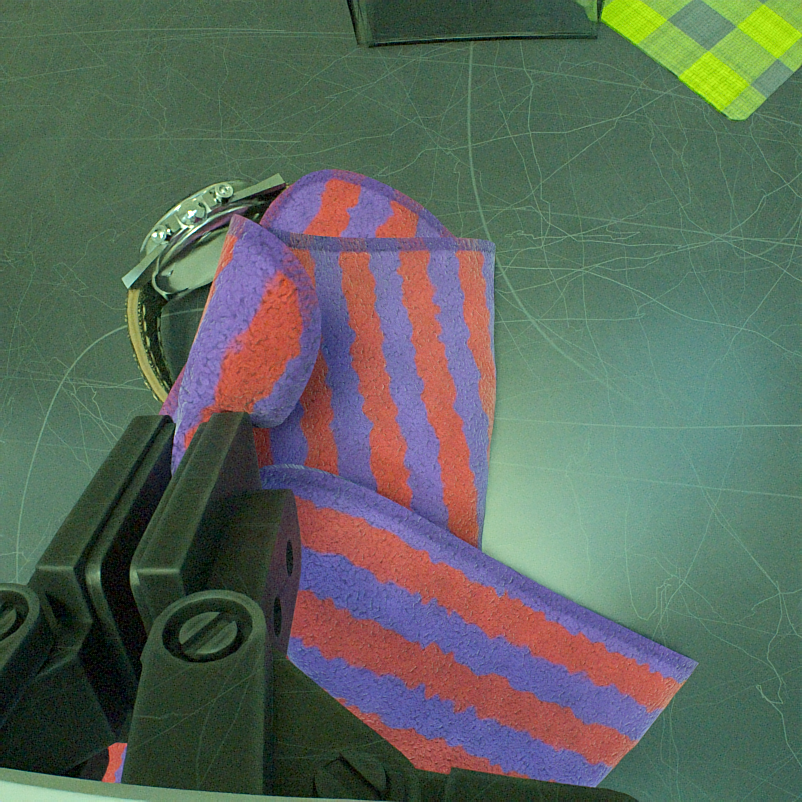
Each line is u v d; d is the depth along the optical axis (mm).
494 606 150
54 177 221
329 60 217
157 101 222
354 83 214
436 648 141
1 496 200
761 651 169
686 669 160
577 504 182
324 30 220
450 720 139
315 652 127
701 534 177
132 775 51
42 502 198
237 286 103
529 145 203
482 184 202
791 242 189
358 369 152
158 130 219
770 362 183
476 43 212
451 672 142
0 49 238
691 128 199
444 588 144
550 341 191
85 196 217
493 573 151
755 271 188
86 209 216
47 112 227
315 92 215
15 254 216
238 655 63
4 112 230
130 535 84
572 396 188
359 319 155
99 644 76
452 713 140
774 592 171
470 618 147
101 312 208
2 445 204
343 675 130
